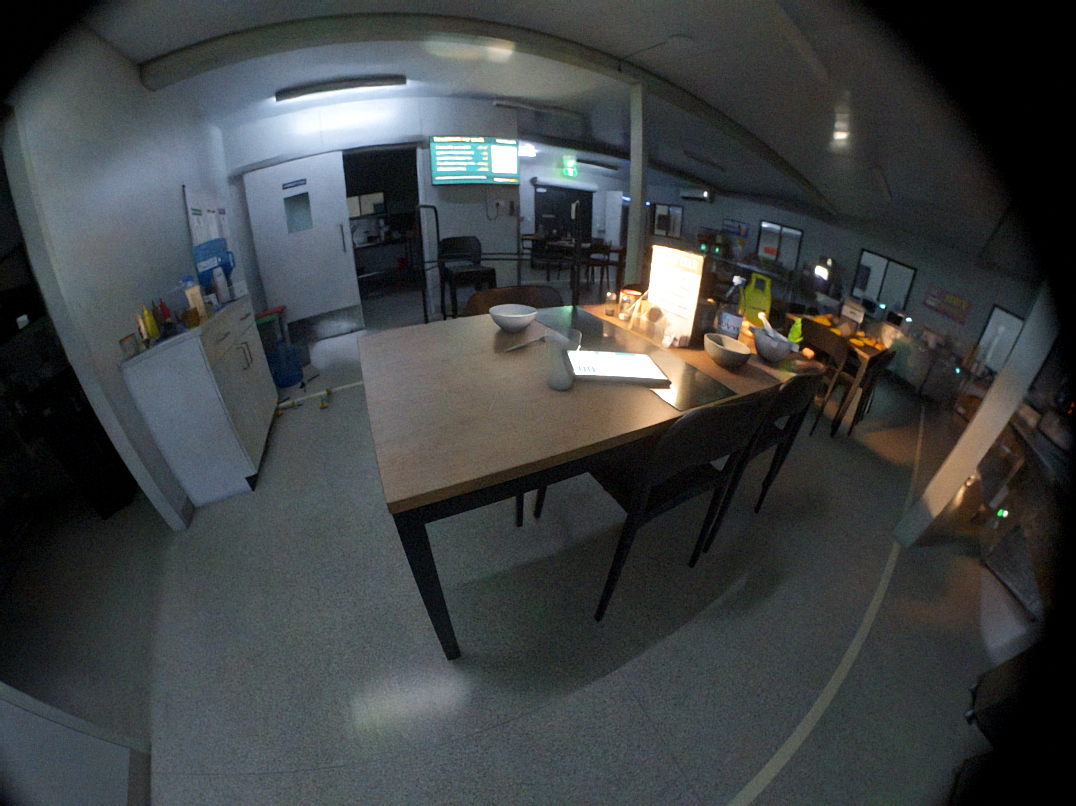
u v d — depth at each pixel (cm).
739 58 80.8
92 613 82.0
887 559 86.3
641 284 151.6
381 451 55.4
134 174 75.6
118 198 69.8
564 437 56.4
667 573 111.1
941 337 186.3
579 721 74.6
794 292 460.8
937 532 83.8
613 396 67.1
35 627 62.3
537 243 719.0
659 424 59.5
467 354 86.3
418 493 47.5
